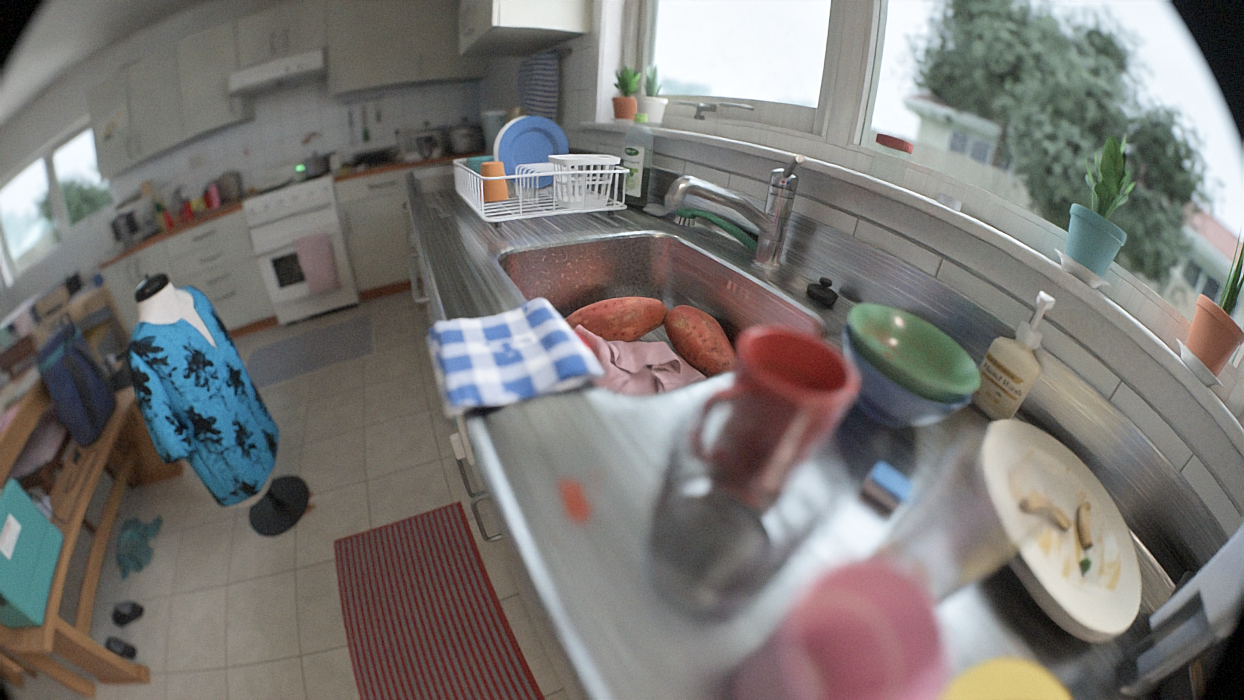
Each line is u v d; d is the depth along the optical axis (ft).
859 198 1.604
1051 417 0.938
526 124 2.855
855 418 1.073
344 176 5.855
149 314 1.751
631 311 2.176
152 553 2.475
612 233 2.355
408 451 4.579
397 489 4.100
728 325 2.223
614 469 0.896
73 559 1.720
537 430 0.983
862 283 1.721
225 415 2.465
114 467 2.750
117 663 1.101
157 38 2.512
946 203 1.213
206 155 4.968
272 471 3.233
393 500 3.973
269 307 6.382
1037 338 0.871
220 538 3.045
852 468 0.910
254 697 1.871
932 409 0.845
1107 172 0.498
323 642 2.542
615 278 2.521
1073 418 0.839
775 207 1.840
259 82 4.070
